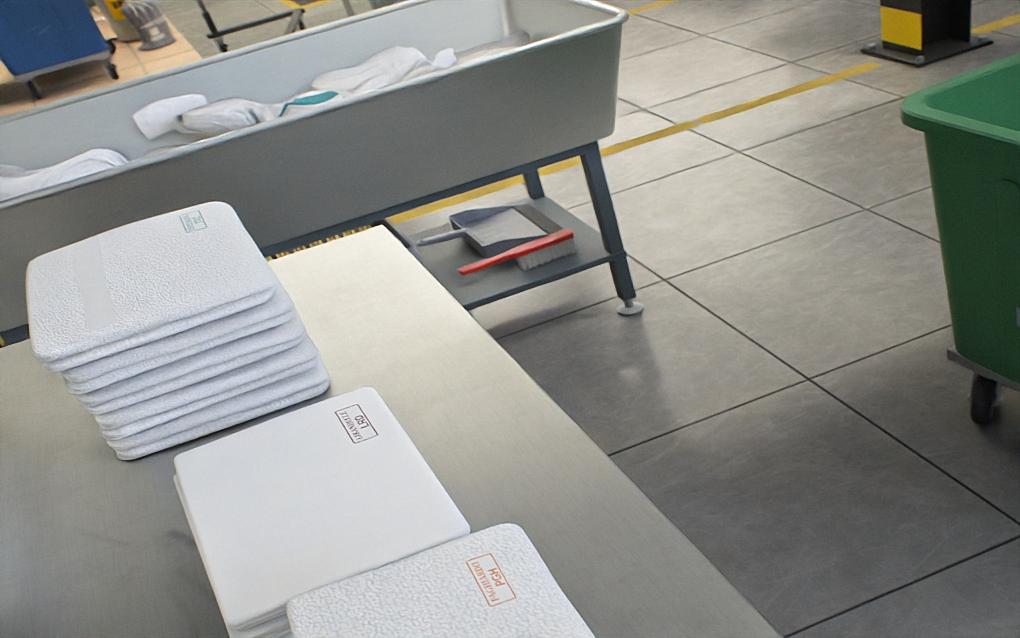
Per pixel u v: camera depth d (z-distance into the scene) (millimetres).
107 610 860
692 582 760
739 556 1846
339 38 2479
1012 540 1757
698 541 1897
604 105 2188
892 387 2159
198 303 968
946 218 1712
